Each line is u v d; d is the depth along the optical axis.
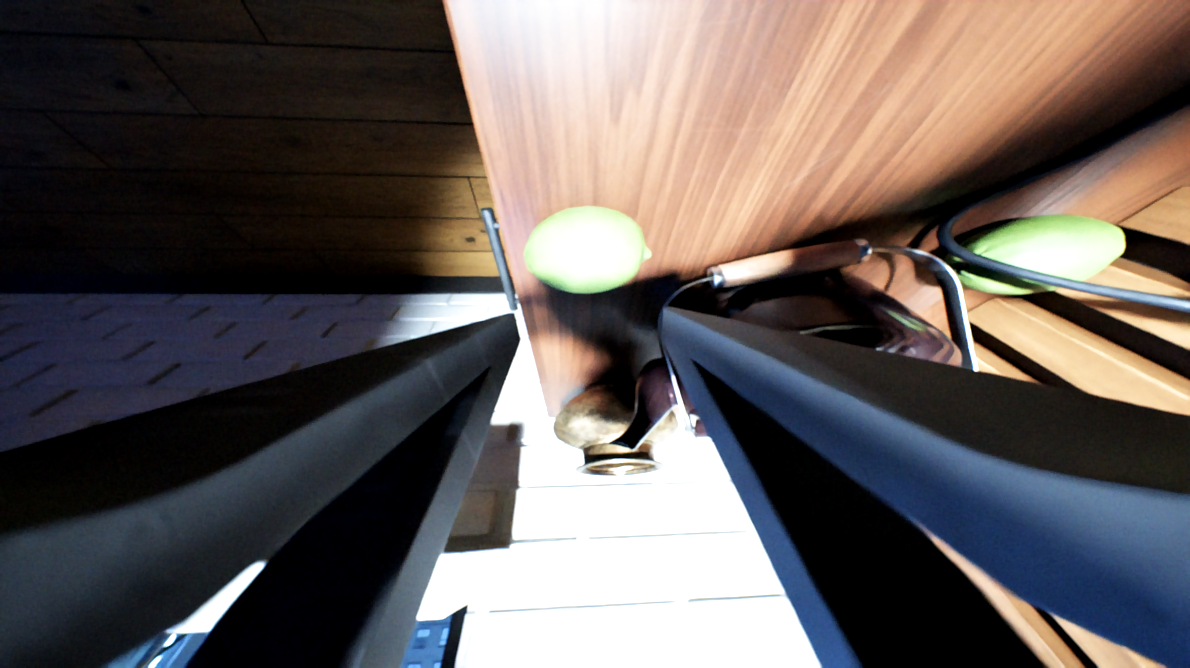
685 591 0.353
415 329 0.699
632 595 0.353
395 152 0.597
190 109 0.528
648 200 0.182
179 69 0.484
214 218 0.699
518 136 0.151
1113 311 0.209
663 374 0.257
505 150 0.156
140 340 0.656
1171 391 0.189
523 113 0.143
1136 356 0.213
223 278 0.824
